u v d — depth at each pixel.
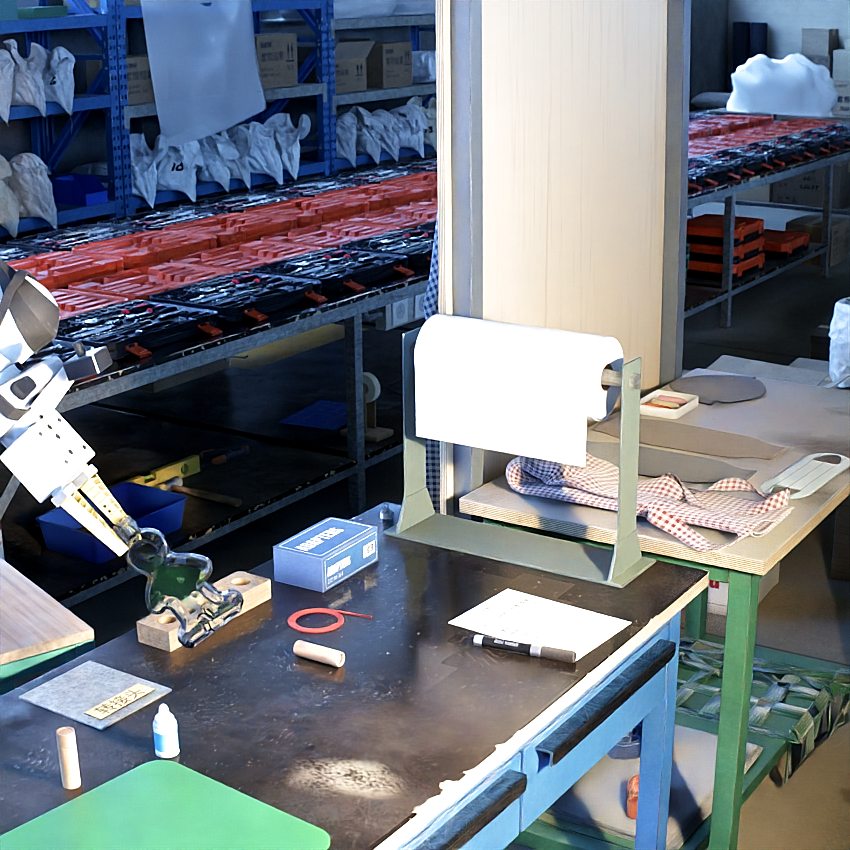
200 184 7.805
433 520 2.452
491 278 2.647
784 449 2.789
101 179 7.334
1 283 1.791
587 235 2.939
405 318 4.757
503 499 2.560
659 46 3.098
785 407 3.078
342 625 2.071
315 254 4.850
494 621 2.075
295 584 2.206
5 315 1.778
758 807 3.047
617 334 3.124
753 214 10.764
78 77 7.861
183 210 5.906
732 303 7.808
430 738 1.755
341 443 4.870
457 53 2.415
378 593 2.177
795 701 3.166
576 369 2.136
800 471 2.672
